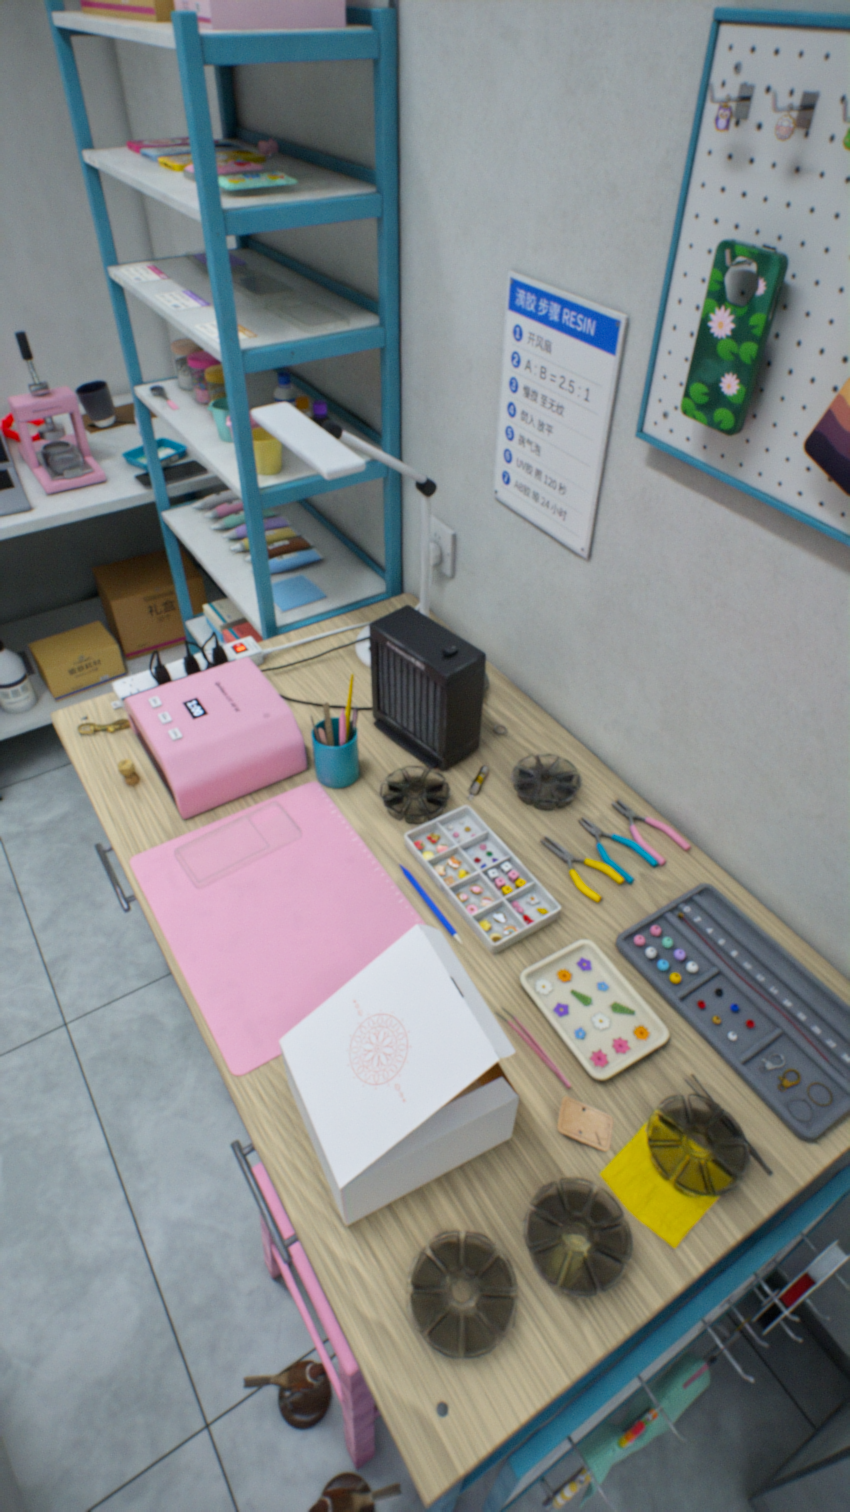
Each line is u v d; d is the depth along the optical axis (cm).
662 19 79.1
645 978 102.5
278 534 180.8
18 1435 129.9
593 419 105.0
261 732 122.4
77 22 125.5
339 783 125.0
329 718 124.2
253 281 151.9
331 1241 81.5
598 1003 100.0
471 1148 85.1
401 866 114.7
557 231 99.7
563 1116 88.9
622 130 87.1
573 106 91.2
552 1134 89.1
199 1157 160.2
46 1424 130.9
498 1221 82.9
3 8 180.3
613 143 88.6
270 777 125.2
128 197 212.4
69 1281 145.0
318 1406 132.2
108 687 233.0
